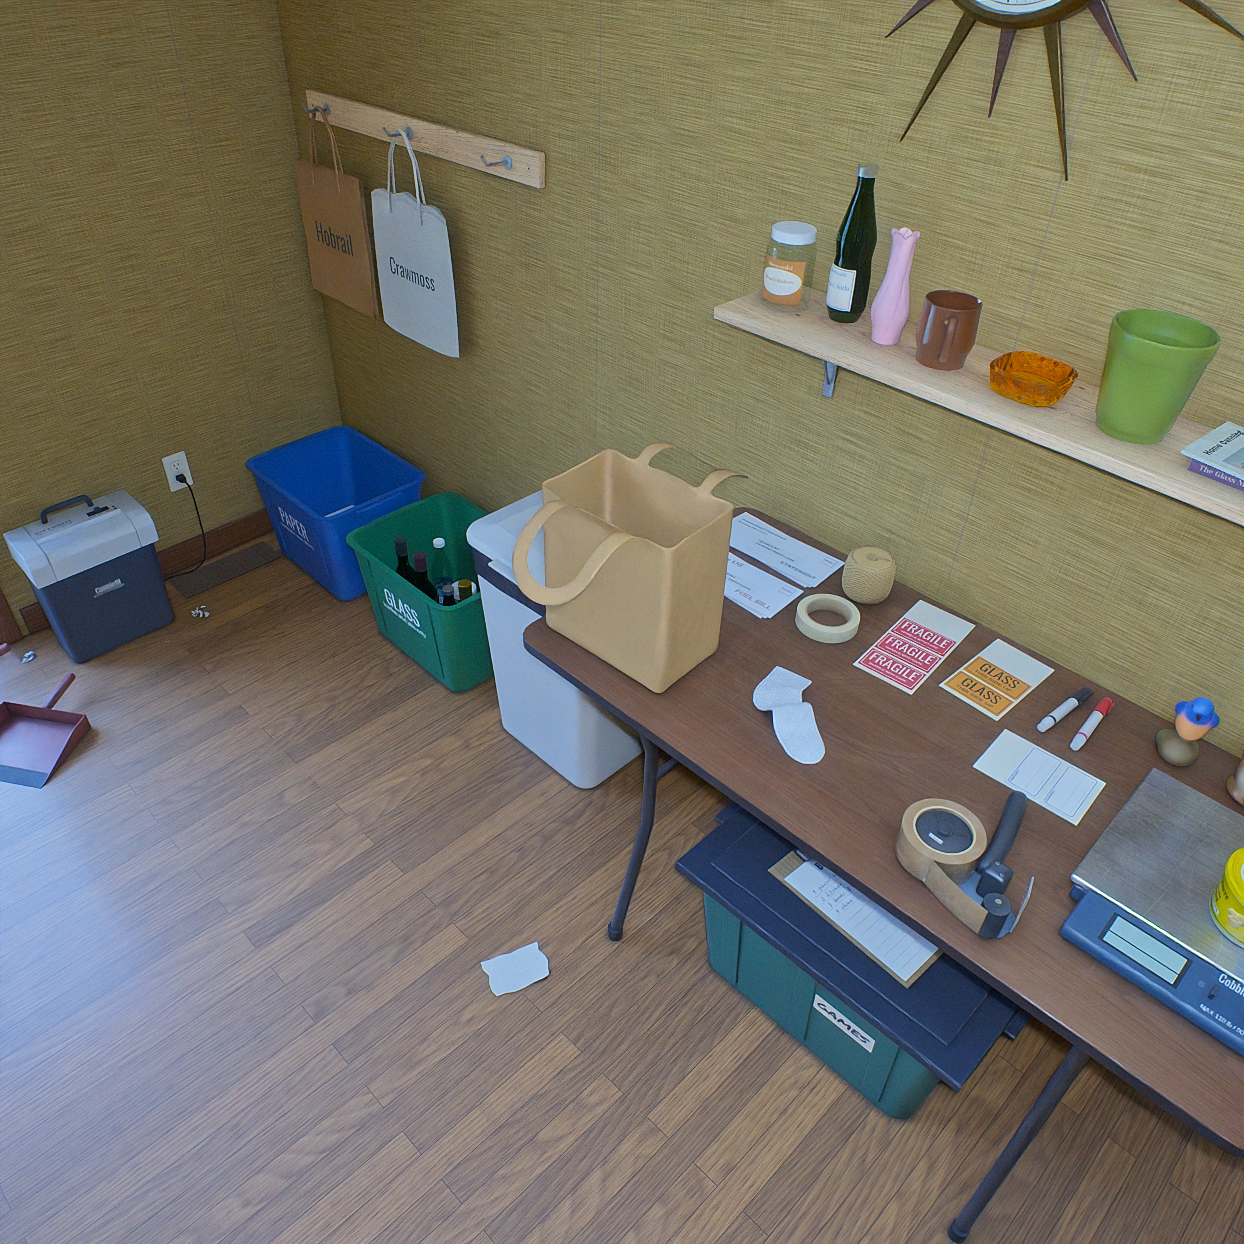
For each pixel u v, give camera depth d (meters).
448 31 2.028
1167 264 1.257
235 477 2.992
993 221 1.398
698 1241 1.582
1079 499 1.491
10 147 2.162
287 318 2.869
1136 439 1.252
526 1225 1.594
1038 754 1.448
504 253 2.218
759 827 1.862
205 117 2.437
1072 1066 1.321
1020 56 1.271
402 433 2.923
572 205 1.996
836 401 1.741
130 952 1.966
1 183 2.183
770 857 1.807
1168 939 1.158
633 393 2.115
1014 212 1.370
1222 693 1.457
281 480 2.999
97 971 1.930
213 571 2.990
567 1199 1.628
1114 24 1.170
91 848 2.166
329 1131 1.704
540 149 1.990
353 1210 1.603
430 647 2.553
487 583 2.176
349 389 3.044
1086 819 1.355
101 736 2.437
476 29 1.967
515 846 2.210
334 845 2.197
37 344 2.404
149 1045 1.814
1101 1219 1.614
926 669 1.593
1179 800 1.327
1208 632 1.433
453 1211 1.608
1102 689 1.569
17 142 2.168
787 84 1.533
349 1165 1.660
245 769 2.367
